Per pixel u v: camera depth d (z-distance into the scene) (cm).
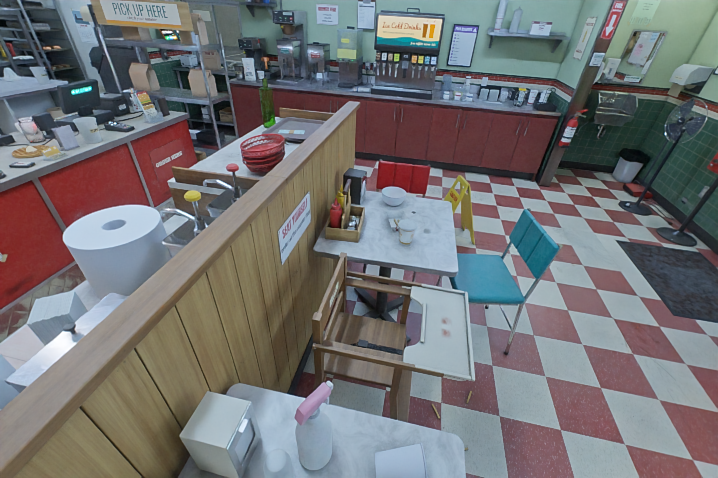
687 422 171.4
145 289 65.3
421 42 362.0
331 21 426.3
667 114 395.2
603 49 322.9
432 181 405.7
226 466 73.7
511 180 421.2
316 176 153.1
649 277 269.4
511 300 172.4
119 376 58.2
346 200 169.8
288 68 449.1
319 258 182.6
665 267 282.0
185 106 492.2
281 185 108.6
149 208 109.2
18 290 176.4
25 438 42.5
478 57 416.0
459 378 106.1
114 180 222.1
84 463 53.9
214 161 159.5
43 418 44.6
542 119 375.9
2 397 68.1
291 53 413.8
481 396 177.3
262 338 120.1
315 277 180.7
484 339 209.0
